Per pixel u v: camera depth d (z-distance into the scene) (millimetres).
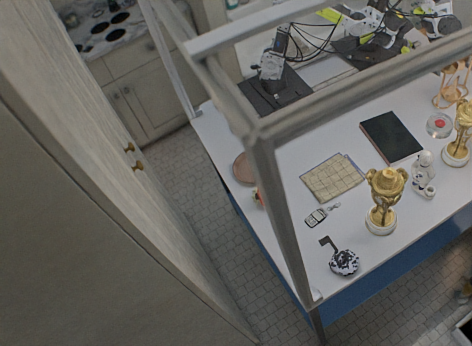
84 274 677
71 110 638
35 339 702
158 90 2101
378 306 1834
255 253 1989
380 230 1160
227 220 2093
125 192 778
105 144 829
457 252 1973
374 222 1163
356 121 1428
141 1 993
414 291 1869
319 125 481
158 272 835
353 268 1091
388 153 1318
